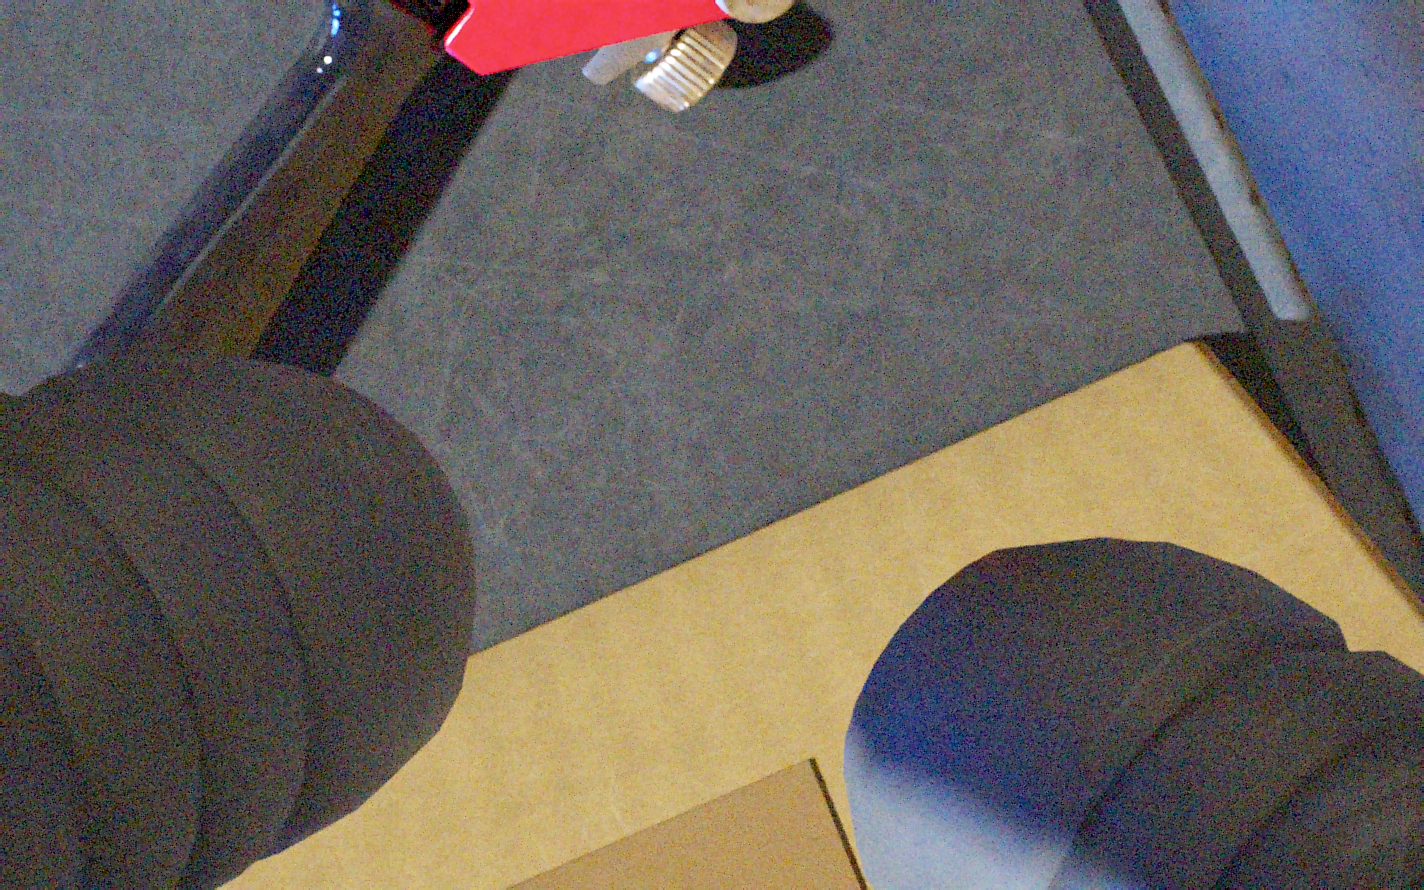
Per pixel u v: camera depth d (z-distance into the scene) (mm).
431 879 277
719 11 261
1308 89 557
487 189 283
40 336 281
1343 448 329
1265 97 611
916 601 286
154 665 64
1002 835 71
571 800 279
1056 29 286
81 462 67
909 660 76
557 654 304
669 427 303
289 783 70
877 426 309
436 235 284
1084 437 300
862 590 291
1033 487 295
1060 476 295
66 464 67
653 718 286
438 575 74
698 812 269
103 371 75
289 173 261
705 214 290
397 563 72
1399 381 659
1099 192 298
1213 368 302
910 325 302
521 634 311
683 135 284
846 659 282
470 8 257
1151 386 303
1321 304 708
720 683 287
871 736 76
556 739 290
